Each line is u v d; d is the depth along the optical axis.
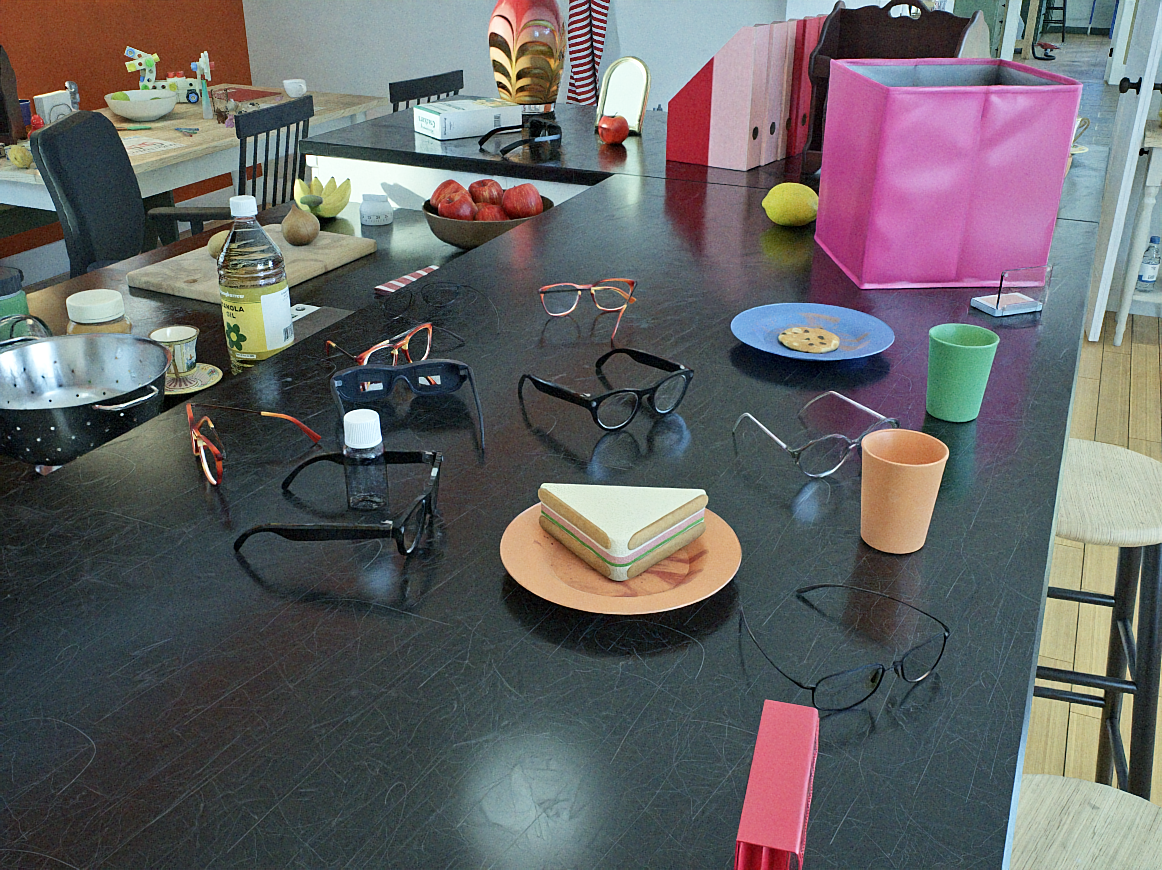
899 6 4.548
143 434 1.187
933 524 1.026
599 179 2.316
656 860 0.669
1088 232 1.910
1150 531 1.620
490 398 1.276
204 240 2.310
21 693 0.805
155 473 1.108
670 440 1.180
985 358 1.187
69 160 2.857
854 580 0.942
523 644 0.860
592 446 1.167
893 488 0.947
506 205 2.177
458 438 1.182
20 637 0.865
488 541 0.995
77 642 0.860
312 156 2.606
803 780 0.587
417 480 1.097
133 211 3.205
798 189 1.896
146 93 4.421
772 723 0.627
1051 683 2.489
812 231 1.910
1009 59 11.701
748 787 0.582
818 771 0.737
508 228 2.143
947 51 2.113
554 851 0.675
